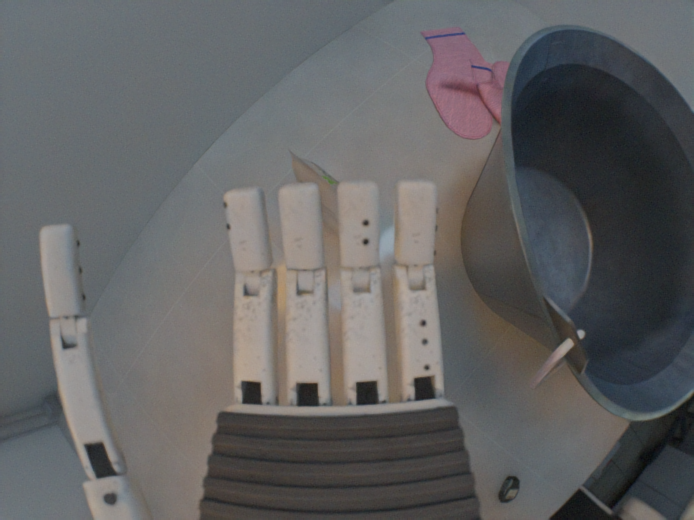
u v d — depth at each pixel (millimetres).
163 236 389
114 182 288
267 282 105
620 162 253
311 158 389
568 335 112
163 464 346
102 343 376
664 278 207
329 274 370
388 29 414
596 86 197
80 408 55
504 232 178
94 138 222
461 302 357
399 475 61
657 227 226
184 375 363
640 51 276
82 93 173
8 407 230
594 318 284
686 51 180
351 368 94
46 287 57
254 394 93
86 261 317
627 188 262
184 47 237
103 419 59
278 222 381
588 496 337
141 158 304
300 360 95
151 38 196
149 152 309
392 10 421
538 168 359
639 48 273
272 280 106
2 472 140
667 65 241
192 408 357
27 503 145
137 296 381
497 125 382
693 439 724
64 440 348
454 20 413
